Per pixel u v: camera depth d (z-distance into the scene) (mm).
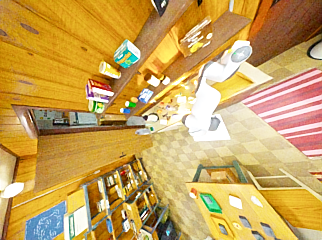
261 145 1209
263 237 724
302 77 1011
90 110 708
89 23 353
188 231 1842
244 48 316
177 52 606
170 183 2137
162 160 2301
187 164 1872
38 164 955
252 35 665
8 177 1223
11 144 1044
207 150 1632
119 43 449
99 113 793
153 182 2480
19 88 496
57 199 1505
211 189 964
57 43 377
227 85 755
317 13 687
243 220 774
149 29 384
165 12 329
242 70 702
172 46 555
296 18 666
